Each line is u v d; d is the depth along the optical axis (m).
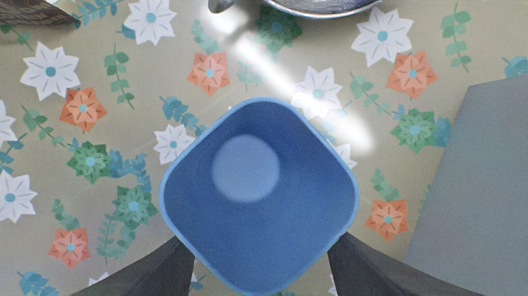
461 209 0.225
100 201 0.282
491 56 0.262
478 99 0.246
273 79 0.269
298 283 0.281
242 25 0.267
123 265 0.285
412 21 0.262
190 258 0.139
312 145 0.137
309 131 0.125
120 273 0.094
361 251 0.106
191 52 0.270
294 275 0.125
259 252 0.153
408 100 0.266
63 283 0.288
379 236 0.276
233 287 0.123
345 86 0.267
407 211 0.273
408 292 0.076
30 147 0.280
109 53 0.272
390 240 0.276
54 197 0.283
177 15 0.268
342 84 0.267
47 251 0.287
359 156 0.271
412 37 0.263
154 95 0.273
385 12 0.262
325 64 0.267
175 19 0.268
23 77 0.276
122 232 0.283
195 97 0.272
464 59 0.263
